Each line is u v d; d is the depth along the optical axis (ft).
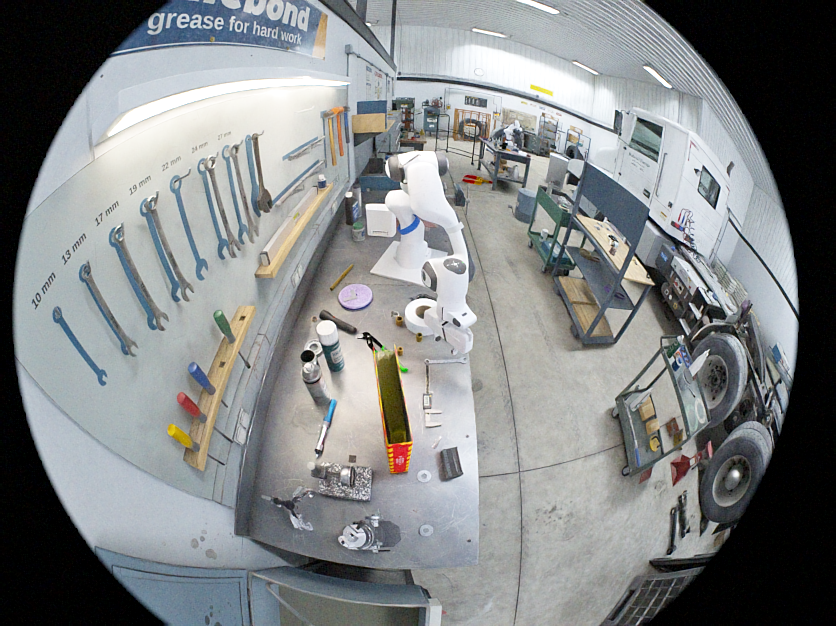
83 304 0.476
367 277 4.504
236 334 2.119
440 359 3.450
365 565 1.661
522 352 7.189
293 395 3.005
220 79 0.825
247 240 2.409
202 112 1.089
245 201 2.046
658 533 2.180
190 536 0.924
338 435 2.711
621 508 3.482
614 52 7.168
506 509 4.270
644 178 7.588
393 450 1.817
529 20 9.219
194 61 0.645
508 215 13.146
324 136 4.128
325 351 2.976
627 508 3.401
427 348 3.564
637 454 3.912
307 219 3.477
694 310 5.232
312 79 2.241
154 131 0.696
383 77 10.120
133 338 0.940
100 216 0.511
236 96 1.474
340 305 4.051
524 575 2.913
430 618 1.141
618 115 6.879
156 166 0.877
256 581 1.202
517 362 6.961
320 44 2.561
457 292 2.638
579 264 7.457
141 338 1.022
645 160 7.012
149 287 1.097
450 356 3.484
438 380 3.240
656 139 12.430
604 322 7.482
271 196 2.763
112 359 0.720
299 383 3.125
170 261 1.200
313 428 2.740
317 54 2.661
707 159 3.198
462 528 1.988
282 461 2.414
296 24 1.545
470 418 2.893
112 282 0.725
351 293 4.112
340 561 1.666
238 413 2.187
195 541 0.946
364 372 3.289
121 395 0.754
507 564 3.239
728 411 2.365
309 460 2.470
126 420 0.747
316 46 2.471
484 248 10.672
